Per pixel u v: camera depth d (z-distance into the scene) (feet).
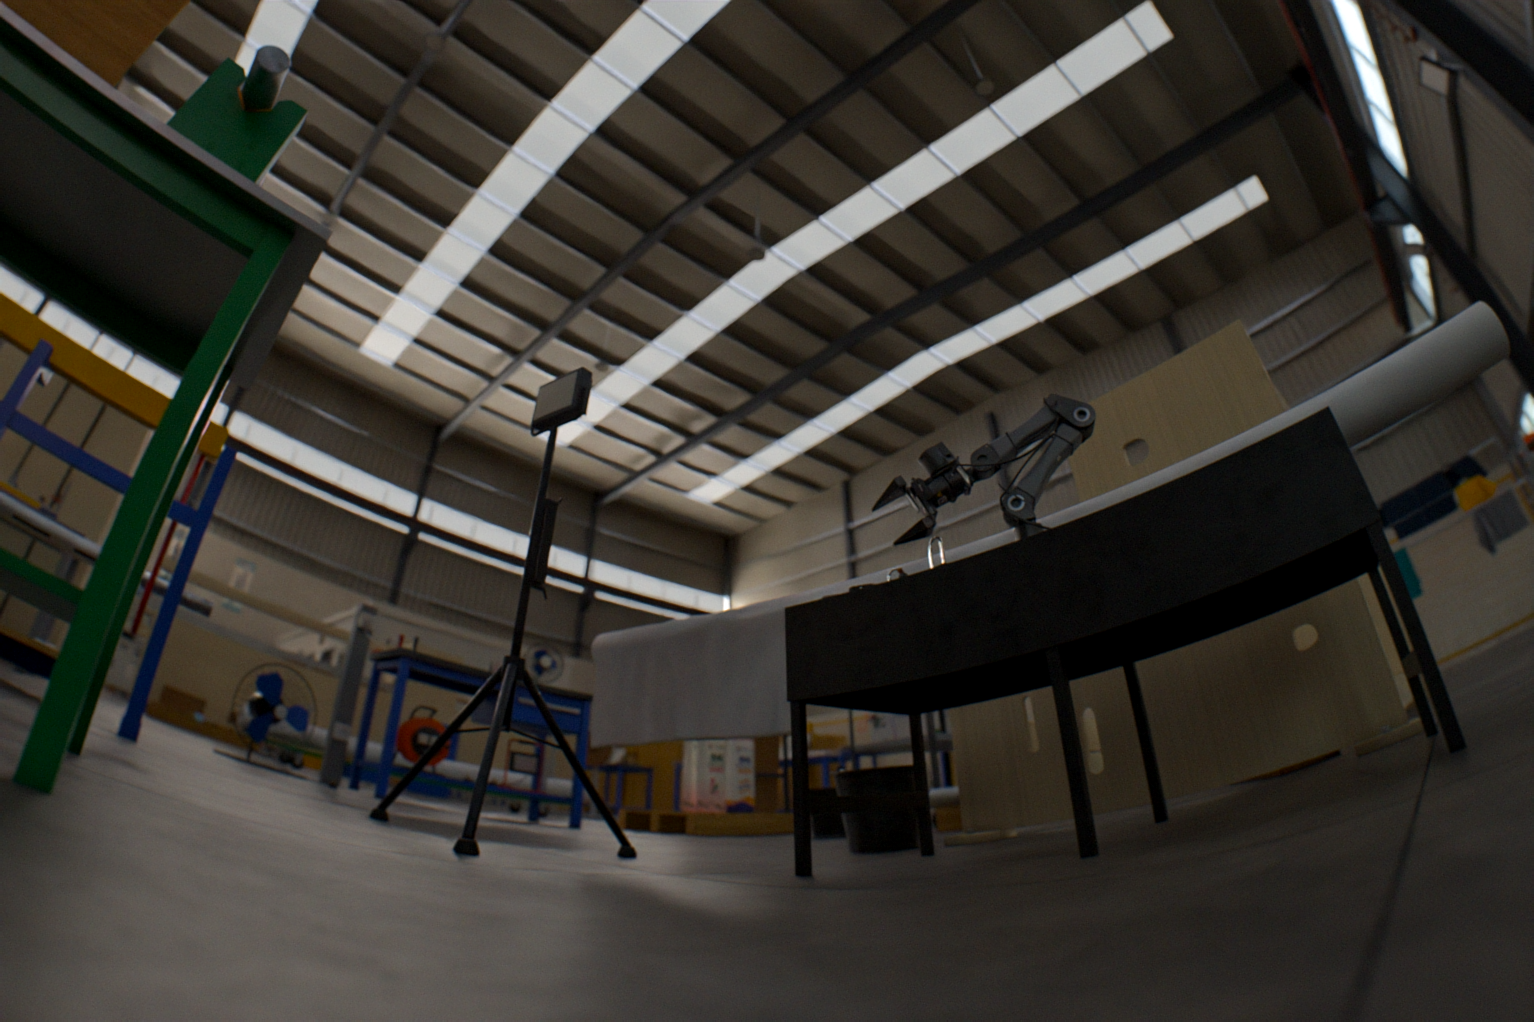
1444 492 12.207
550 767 20.503
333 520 52.729
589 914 1.720
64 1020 0.275
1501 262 23.240
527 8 39.675
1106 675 5.158
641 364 61.680
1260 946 0.701
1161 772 4.258
